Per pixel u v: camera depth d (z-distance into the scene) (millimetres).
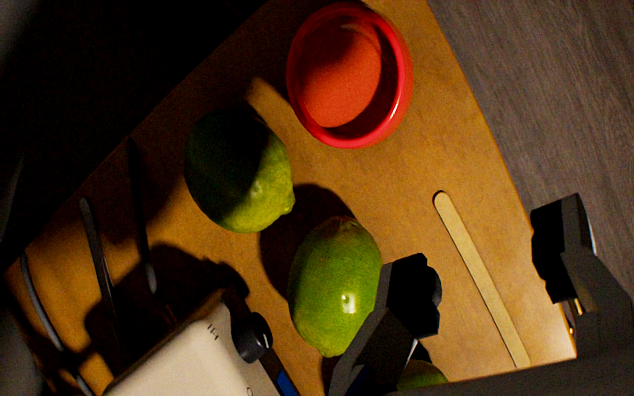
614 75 848
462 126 267
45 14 656
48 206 522
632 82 838
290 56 228
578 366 85
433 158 277
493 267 281
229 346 286
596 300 95
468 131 267
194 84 310
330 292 258
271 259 324
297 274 272
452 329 298
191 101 313
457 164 273
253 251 326
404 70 215
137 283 361
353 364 147
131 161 329
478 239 280
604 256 943
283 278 325
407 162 282
